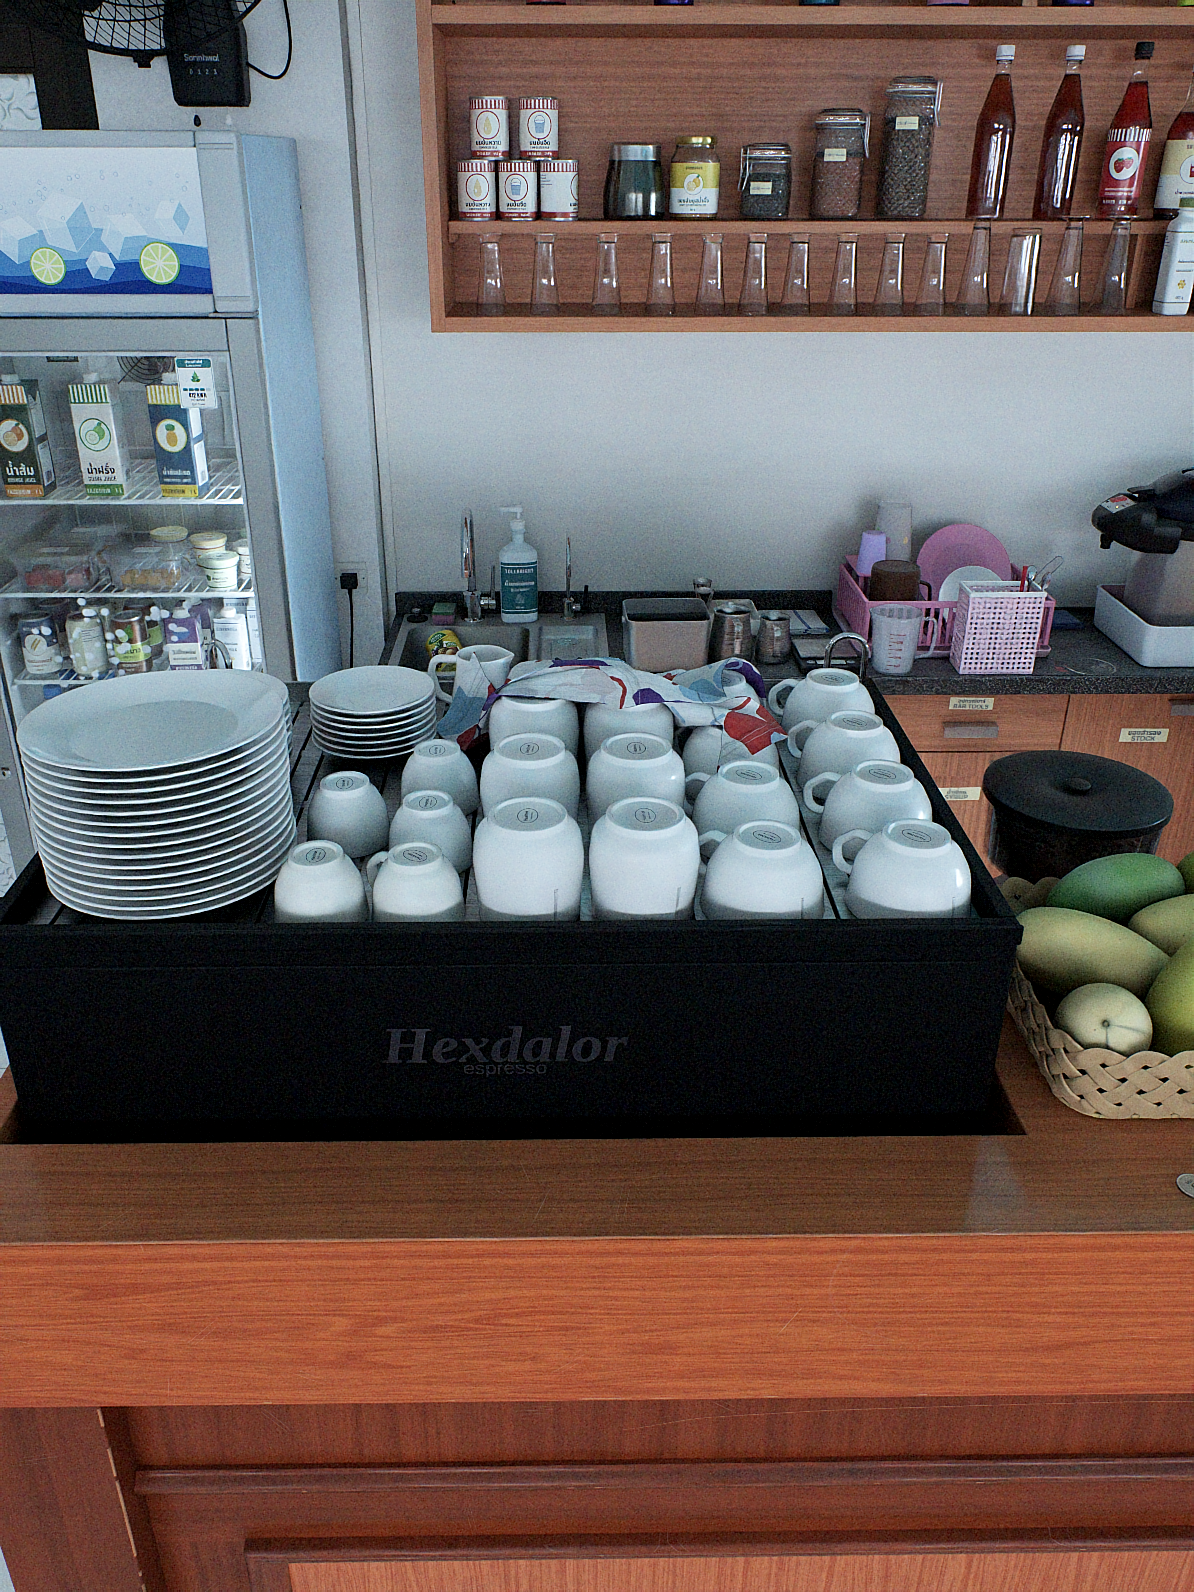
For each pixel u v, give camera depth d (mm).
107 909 937
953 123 2472
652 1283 886
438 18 2149
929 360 2679
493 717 1136
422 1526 1063
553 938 906
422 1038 945
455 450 2749
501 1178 917
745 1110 981
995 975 930
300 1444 1014
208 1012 932
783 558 2868
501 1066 958
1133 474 2794
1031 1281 891
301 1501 1046
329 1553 1056
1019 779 1250
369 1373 923
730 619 2556
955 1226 876
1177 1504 1064
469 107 2447
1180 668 2591
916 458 2771
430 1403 994
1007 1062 1035
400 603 2886
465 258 2568
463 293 2598
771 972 923
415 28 2395
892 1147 946
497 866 912
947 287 2606
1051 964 1027
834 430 2742
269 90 2359
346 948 907
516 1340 910
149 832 891
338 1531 1064
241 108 2372
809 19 2158
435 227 2294
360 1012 934
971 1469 1025
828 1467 1025
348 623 2828
